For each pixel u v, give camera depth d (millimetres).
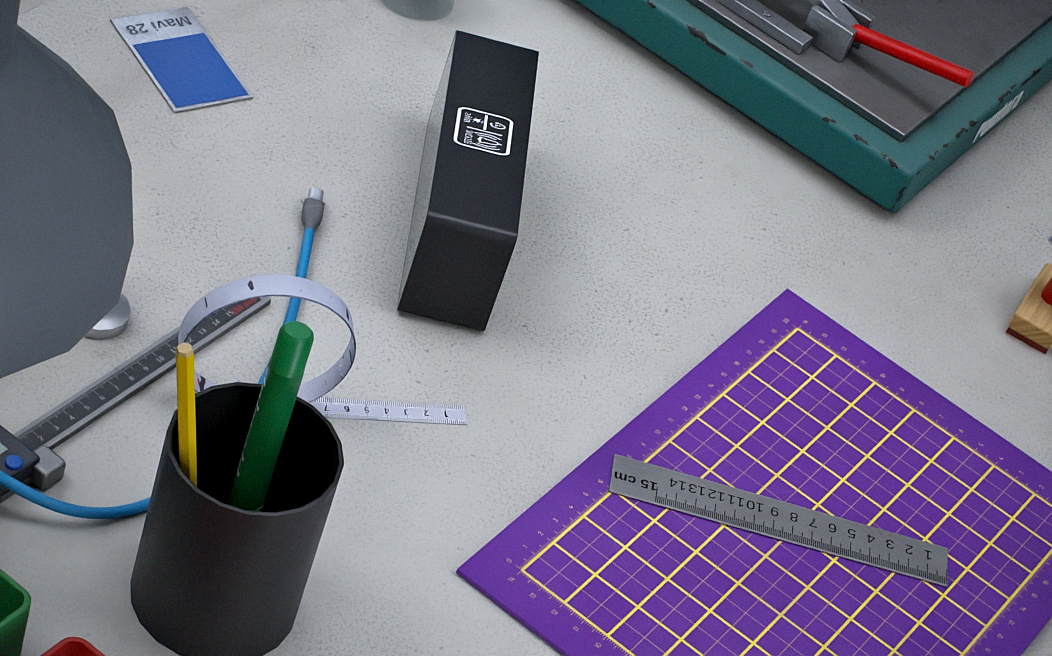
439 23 1438
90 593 1076
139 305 1209
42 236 758
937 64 1408
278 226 1277
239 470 1060
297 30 1398
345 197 1307
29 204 755
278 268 1254
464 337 1254
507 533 1161
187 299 1221
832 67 1430
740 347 1299
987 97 1461
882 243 1400
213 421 1060
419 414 1206
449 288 1237
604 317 1293
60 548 1090
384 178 1326
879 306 1360
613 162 1388
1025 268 1419
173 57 1349
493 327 1265
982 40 1493
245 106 1338
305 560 1044
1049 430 1323
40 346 775
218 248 1253
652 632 1141
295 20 1404
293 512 1007
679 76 1463
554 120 1401
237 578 1028
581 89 1429
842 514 1230
